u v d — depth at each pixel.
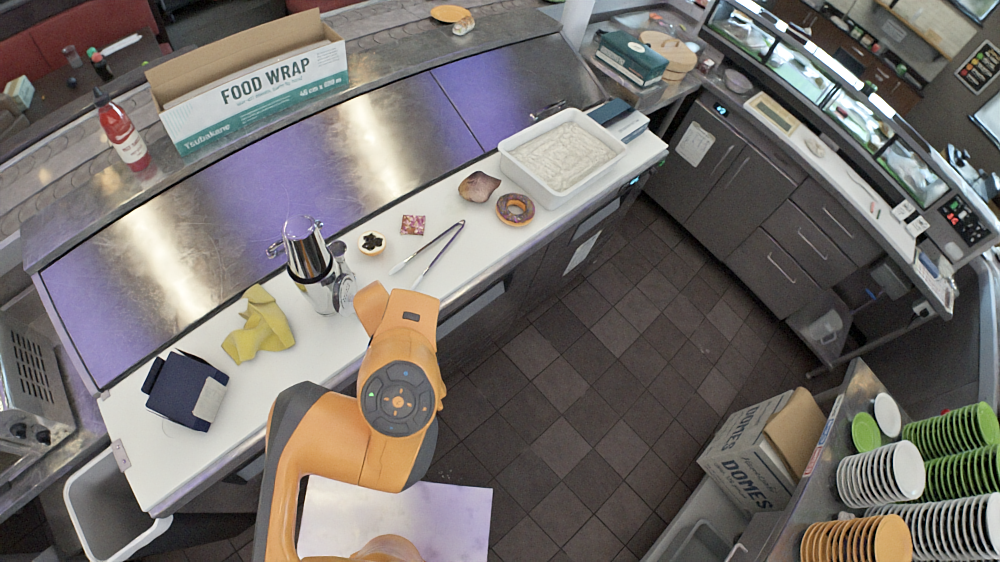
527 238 1.054
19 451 0.563
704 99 1.790
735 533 1.375
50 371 0.705
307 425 0.375
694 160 2.009
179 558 1.194
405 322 0.493
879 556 0.581
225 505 0.881
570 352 1.939
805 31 1.426
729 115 1.739
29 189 0.721
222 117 0.811
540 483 1.625
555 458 1.686
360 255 0.949
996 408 0.933
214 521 0.975
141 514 0.887
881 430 0.995
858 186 1.486
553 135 1.198
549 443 1.715
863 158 1.481
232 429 0.709
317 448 0.373
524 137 1.139
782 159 1.653
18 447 0.559
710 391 1.959
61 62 1.543
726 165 1.880
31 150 0.779
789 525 0.820
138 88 0.952
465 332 1.294
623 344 2.007
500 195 1.109
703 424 1.865
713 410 1.911
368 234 0.941
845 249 1.613
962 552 0.533
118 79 0.941
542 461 1.672
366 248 0.922
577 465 1.686
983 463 0.606
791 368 2.116
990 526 0.500
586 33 1.701
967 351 1.246
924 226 1.349
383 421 0.353
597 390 1.869
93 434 0.716
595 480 1.663
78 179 0.769
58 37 1.440
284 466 0.345
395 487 0.401
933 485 0.731
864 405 1.029
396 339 0.422
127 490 0.866
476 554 0.840
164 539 0.773
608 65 1.397
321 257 0.693
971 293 1.438
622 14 1.860
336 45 0.885
